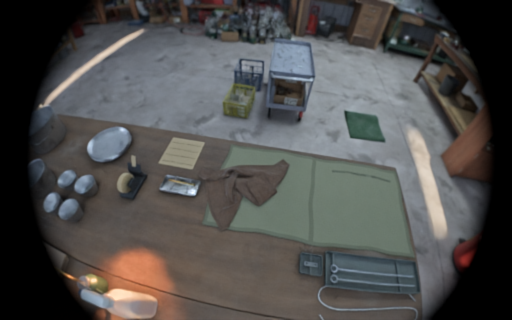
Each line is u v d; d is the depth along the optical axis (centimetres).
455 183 199.3
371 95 290.6
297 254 71.4
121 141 96.5
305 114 253.4
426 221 171.1
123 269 64.0
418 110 277.6
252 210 80.7
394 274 65.9
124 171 88.5
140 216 76.4
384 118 258.9
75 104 247.7
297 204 83.4
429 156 221.8
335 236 75.9
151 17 427.7
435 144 235.3
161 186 84.0
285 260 69.9
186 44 364.6
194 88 275.8
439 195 189.0
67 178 80.6
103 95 260.6
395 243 74.5
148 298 53.9
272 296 62.7
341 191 88.1
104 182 84.3
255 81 292.3
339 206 83.6
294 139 225.6
